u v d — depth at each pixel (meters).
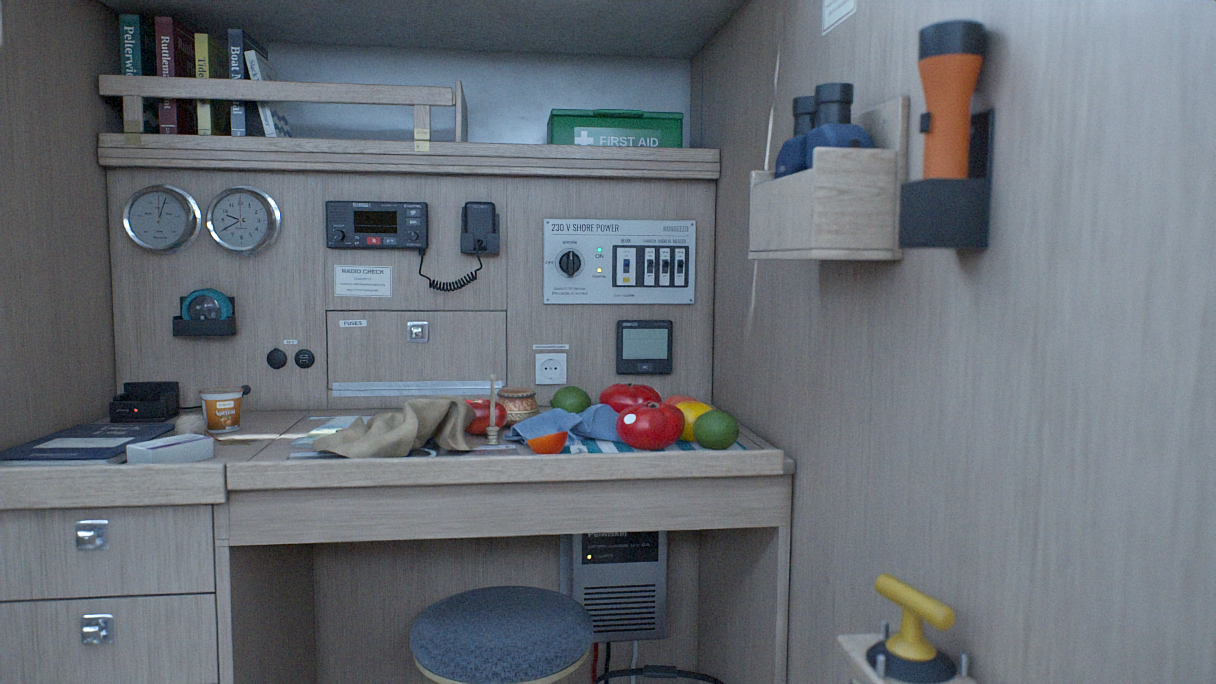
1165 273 0.523
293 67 1.729
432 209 1.551
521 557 1.641
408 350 1.568
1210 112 0.489
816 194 0.847
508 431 1.373
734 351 1.499
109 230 1.480
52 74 1.300
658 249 1.604
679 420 1.217
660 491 1.171
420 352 1.571
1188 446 0.506
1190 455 0.505
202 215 1.498
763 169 1.328
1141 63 0.542
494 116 1.792
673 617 1.695
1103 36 0.576
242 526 1.100
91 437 1.219
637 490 1.167
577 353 1.612
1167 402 0.522
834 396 1.047
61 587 1.077
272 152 1.476
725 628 1.493
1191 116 0.503
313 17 1.543
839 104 0.903
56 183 1.310
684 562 1.687
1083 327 0.597
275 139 1.474
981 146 0.717
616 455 1.131
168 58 1.477
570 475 1.124
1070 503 0.612
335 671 1.613
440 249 1.559
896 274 0.881
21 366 1.213
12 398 1.190
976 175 0.724
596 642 1.591
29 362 1.234
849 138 0.870
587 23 1.567
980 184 0.707
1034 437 0.653
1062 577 0.621
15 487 1.033
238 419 1.361
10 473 1.030
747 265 1.417
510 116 1.797
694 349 1.642
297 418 1.469
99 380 1.447
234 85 1.458
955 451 0.767
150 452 1.092
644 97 1.831
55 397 1.305
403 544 1.608
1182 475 0.511
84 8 1.400
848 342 1.004
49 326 1.288
